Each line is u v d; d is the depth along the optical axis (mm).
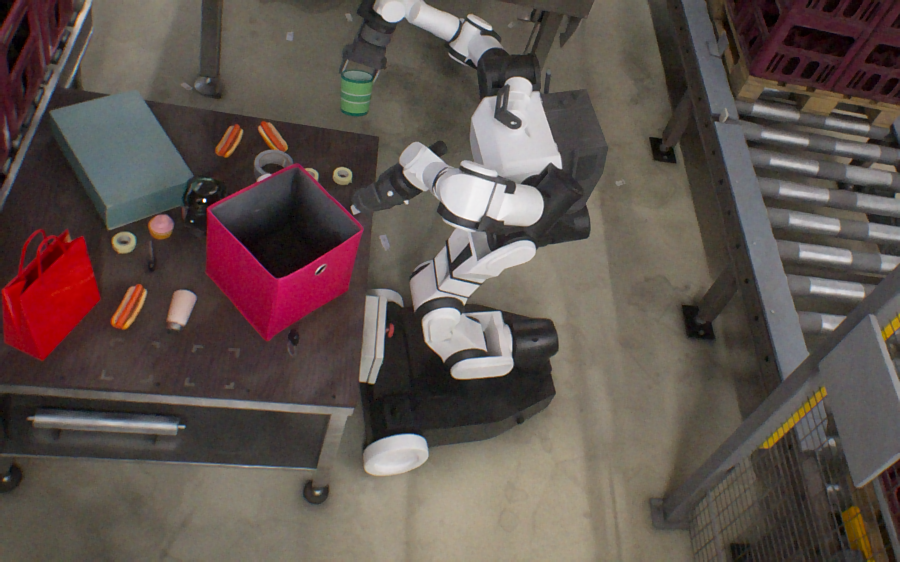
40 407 2431
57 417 2366
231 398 2183
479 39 2439
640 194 4035
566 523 2910
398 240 3442
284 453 2557
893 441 1948
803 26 3600
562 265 3618
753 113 3932
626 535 2948
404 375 2863
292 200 2462
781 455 2867
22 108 2490
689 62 4062
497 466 2964
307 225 2464
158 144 2475
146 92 3528
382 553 2668
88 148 2395
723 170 3563
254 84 3736
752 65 3770
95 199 2355
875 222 3930
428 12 2430
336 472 2783
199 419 2544
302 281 2203
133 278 2300
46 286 2001
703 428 3318
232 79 3715
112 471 2582
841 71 3807
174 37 3767
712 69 3948
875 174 3857
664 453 3196
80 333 2163
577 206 2283
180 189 2431
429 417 2819
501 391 2960
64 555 2407
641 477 3105
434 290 2520
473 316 2932
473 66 2494
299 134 2791
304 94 3788
